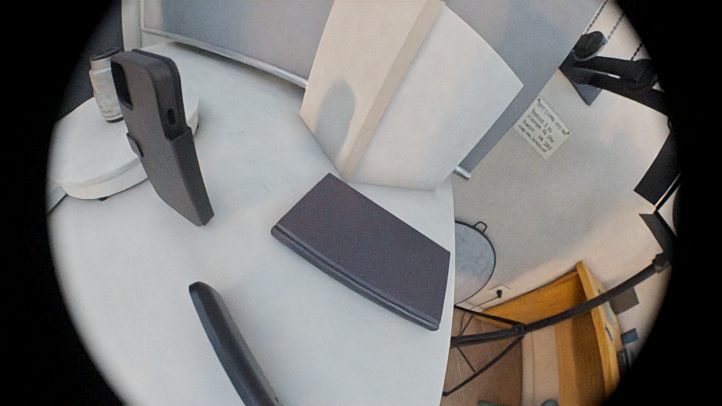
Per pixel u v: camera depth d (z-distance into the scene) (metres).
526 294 0.734
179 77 0.064
